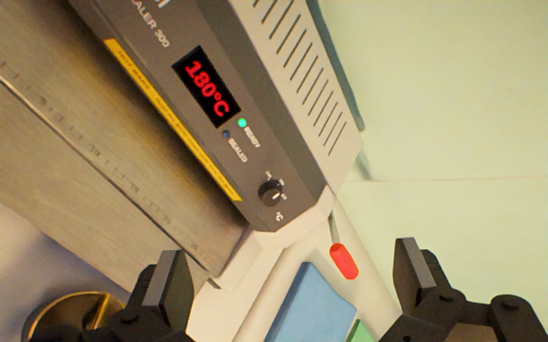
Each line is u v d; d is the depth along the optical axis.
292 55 0.556
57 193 0.465
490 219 0.807
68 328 0.134
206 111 0.505
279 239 0.654
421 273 0.157
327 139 0.635
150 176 0.539
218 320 0.721
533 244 0.821
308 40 0.575
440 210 0.837
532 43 0.541
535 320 0.135
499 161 0.693
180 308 0.163
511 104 0.610
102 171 0.497
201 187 0.598
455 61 0.591
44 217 0.459
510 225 0.801
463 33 0.560
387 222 0.934
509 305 0.138
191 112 0.501
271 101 0.539
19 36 0.428
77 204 0.481
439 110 0.659
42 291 0.512
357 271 0.675
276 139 0.555
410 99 0.662
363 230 0.994
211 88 0.492
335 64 0.665
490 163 0.703
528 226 0.787
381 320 1.191
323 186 0.645
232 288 0.664
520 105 0.607
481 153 0.693
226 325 0.737
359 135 0.699
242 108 0.517
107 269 0.515
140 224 0.538
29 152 0.443
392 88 0.659
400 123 0.705
